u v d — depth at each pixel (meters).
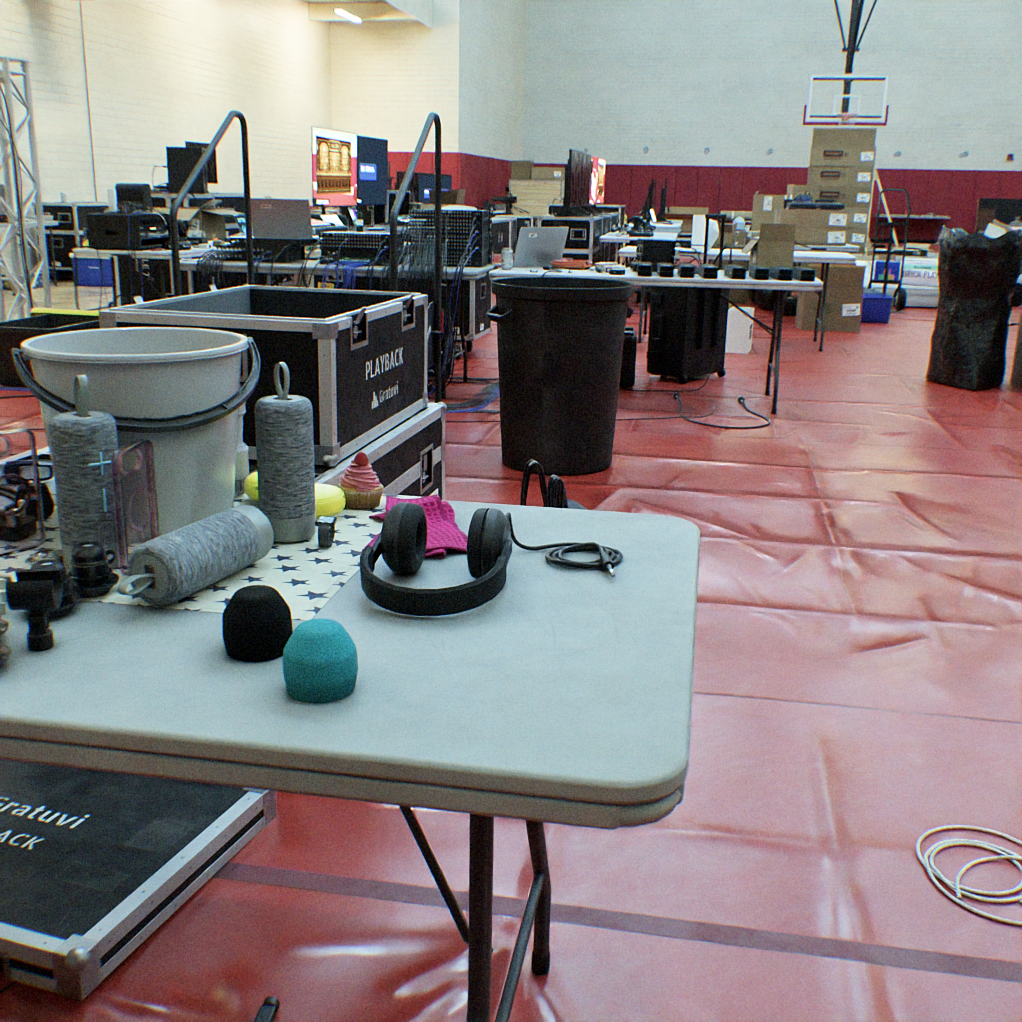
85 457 1.245
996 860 2.042
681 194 30.379
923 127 28.912
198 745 0.915
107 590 1.220
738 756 2.401
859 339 9.493
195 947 1.766
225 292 3.083
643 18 29.401
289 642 0.984
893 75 28.707
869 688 2.747
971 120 28.667
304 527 1.409
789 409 6.317
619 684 1.028
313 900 1.888
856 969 1.746
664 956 1.767
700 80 29.565
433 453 3.215
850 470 4.935
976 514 4.284
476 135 24.821
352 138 12.860
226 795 2.077
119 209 7.725
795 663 2.885
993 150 28.765
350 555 1.370
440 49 22.722
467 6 23.136
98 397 1.321
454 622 1.167
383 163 14.414
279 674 1.034
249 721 0.943
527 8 29.847
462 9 22.721
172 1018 1.615
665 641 1.129
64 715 0.947
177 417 1.349
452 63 22.755
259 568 1.317
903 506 4.375
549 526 1.508
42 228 8.327
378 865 1.989
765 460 5.089
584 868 1.993
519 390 4.677
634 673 1.052
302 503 1.398
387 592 1.177
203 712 0.957
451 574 1.312
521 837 2.084
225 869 1.968
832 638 3.053
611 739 0.924
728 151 29.921
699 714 2.591
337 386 2.497
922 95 28.713
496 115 26.866
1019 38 27.970
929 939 1.820
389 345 2.848
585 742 0.918
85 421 1.239
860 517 4.213
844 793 2.261
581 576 1.314
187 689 1.000
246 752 0.909
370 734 0.924
